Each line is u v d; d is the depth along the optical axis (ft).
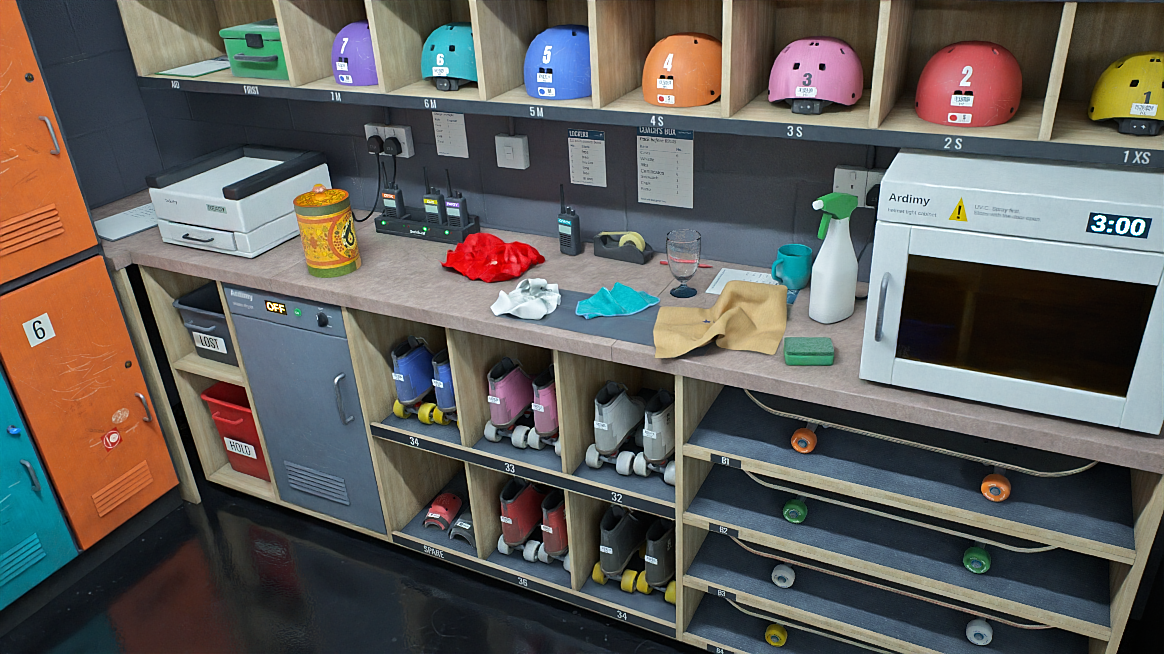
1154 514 5.032
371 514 8.564
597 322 6.546
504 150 7.800
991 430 5.212
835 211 5.984
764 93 6.279
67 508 8.251
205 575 8.636
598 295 6.723
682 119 5.871
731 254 7.360
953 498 5.757
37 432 7.859
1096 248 4.619
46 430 7.932
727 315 6.116
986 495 5.699
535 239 8.075
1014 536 5.898
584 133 7.471
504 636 7.750
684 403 6.255
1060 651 6.193
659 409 7.069
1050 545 5.726
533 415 8.047
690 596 7.312
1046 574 5.983
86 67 9.200
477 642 7.706
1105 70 5.121
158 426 9.009
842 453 6.248
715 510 6.748
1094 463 5.405
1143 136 4.939
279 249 8.193
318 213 7.273
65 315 7.906
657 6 6.665
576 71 6.336
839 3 6.075
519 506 7.899
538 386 7.245
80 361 8.113
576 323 6.551
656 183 7.372
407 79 7.130
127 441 8.710
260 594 8.366
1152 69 4.834
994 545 6.255
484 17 6.324
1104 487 5.774
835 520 6.576
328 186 8.712
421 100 6.773
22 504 7.849
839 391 5.561
